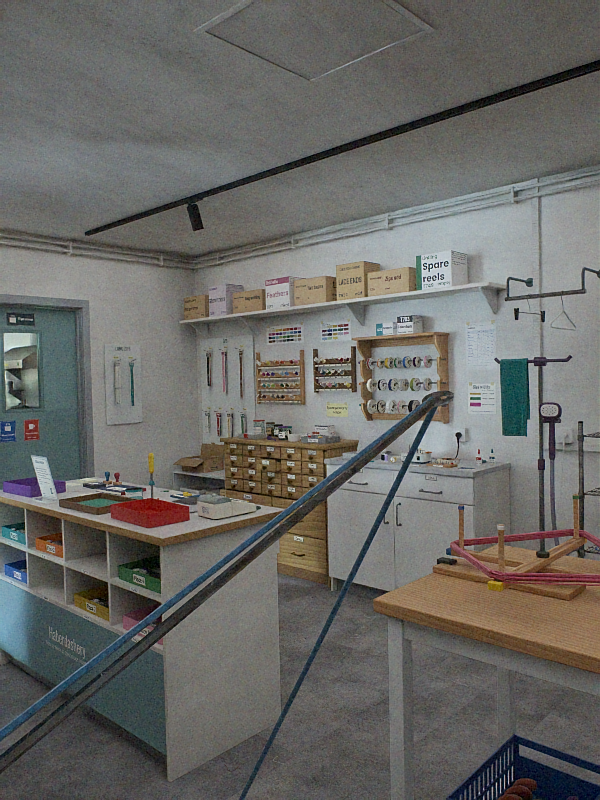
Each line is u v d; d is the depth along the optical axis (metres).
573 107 2.775
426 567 3.864
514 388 3.357
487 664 3.228
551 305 3.764
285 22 2.055
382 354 4.594
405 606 1.598
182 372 5.903
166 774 2.382
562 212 3.701
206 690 2.456
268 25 2.071
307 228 4.941
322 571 4.496
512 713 2.094
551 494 3.363
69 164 3.355
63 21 2.019
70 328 5.195
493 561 1.784
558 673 1.371
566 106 2.763
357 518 4.208
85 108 2.672
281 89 2.544
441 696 2.918
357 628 3.737
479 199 3.998
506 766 1.923
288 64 2.335
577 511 1.870
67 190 3.808
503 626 1.454
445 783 2.289
